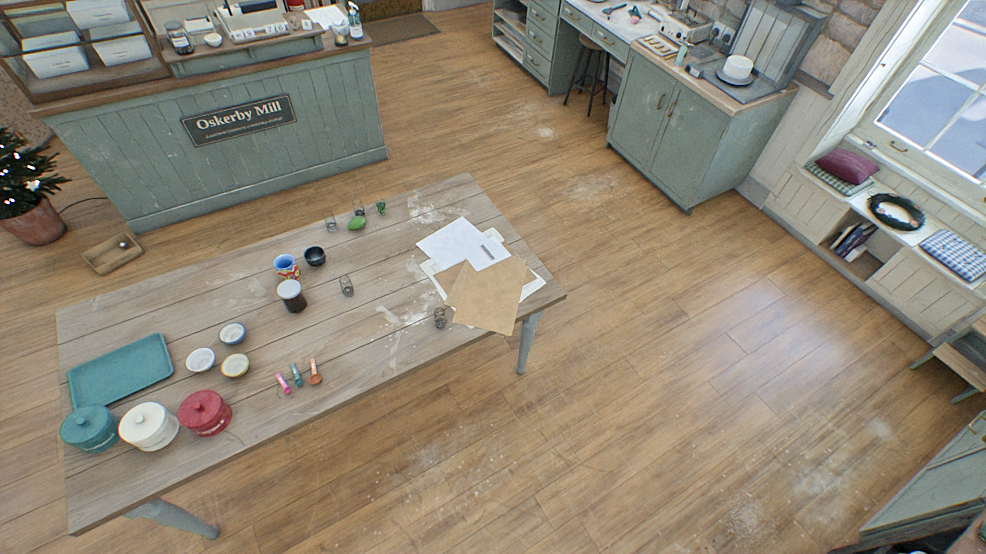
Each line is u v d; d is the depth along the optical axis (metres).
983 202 2.781
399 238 2.147
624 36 3.286
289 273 1.911
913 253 2.822
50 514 2.092
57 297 2.768
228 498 2.174
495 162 3.766
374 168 3.634
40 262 2.912
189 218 3.197
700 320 2.948
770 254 3.332
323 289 1.951
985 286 2.588
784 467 2.418
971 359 2.779
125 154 2.730
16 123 3.332
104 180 2.769
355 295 1.942
